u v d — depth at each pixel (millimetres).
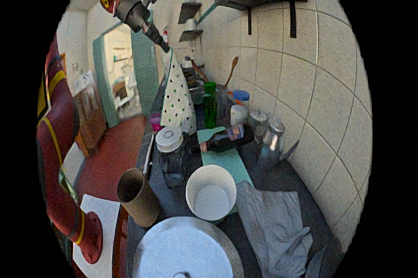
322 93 156
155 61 2053
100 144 1780
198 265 112
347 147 76
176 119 365
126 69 4034
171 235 145
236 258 115
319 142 188
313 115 204
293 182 265
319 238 99
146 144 438
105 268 99
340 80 79
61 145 76
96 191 962
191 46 1791
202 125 526
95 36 1122
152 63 2057
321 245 78
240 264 107
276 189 264
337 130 115
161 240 136
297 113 270
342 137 96
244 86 563
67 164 1083
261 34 341
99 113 1731
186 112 369
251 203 237
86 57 1172
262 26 318
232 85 693
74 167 1119
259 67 415
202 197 267
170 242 136
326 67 119
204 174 273
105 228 206
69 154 1374
